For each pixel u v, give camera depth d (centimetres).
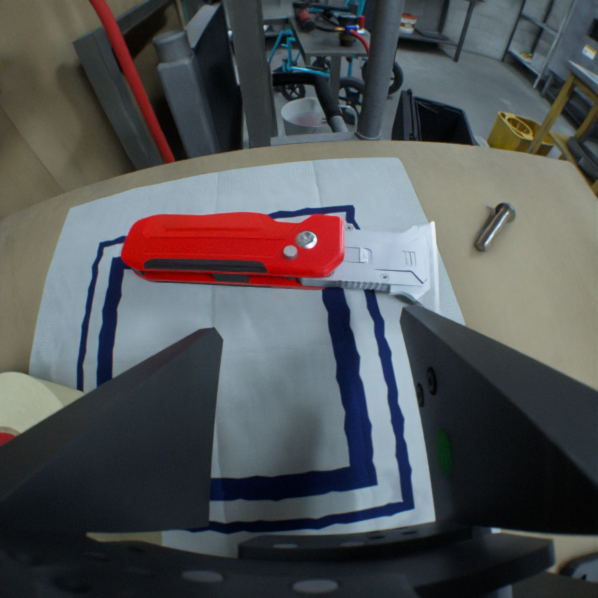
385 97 44.0
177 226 14.5
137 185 19.1
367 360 13.6
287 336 14.1
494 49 240.7
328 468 11.6
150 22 54.0
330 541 5.6
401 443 11.9
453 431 5.9
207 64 54.5
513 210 15.8
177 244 14.0
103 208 18.2
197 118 51.4
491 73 223.9
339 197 17.7
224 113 76.7
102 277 15.7
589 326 13.9
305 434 12.3
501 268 15.7
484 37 228.0
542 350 13.5
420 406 8.7
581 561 7.3
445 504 6.1
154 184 19.0
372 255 14.3
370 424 12.4
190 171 19.3
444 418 6.6
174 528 5.8
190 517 6.7
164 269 13.8
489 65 236.6
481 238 15.8
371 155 19.7
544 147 127.9
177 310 14.8
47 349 13.8
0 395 9.1
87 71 29.6
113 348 13.8
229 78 88.2
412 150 20.1
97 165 42.4
